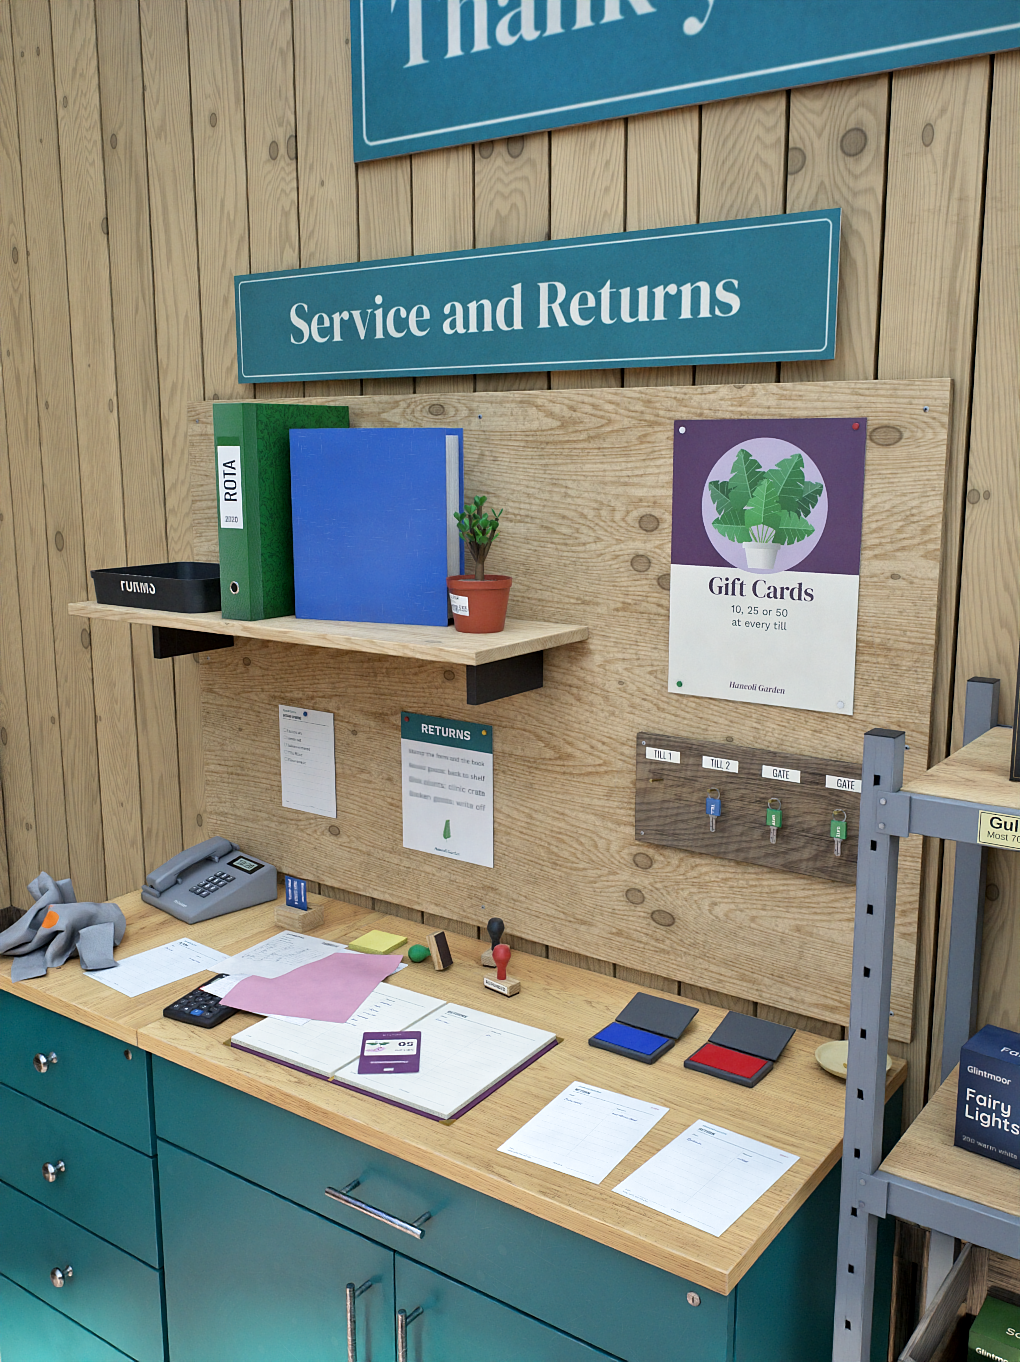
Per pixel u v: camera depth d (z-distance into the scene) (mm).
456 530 2080
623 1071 1833
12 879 3231
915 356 1719
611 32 1891
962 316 1675
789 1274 1564
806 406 1794
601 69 1910
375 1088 1764
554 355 2018
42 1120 2206
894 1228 1919
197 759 2731
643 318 1916
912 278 1705
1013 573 1687
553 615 2102
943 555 1737
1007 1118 1477
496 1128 1682
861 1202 1476
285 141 2319
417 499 2038
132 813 2893
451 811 2294
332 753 2450
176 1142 1985
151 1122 2023
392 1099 1748
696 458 1903
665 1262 1436
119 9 2520
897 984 1846
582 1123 1692
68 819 3045
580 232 1991
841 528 1788
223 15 2362
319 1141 1784
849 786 1826
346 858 2476
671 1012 1966
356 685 2390
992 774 1456
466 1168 1596
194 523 2587
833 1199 1671
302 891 2366
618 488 1993
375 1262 1754
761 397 1832
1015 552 1682
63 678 2970
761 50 1763
